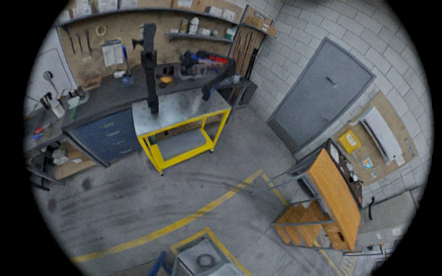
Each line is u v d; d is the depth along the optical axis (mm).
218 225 1061
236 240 977
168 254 661
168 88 901
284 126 2160
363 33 492
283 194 1546
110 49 594
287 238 1026
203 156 1586
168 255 653
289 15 1161
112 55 655
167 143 1193
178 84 977
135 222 753
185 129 1555
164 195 1091
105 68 687
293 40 1365
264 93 2265
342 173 999
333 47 950
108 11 267
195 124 1664
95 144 658
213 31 1075
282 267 749
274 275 663
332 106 1310
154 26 383
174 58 1204
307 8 882
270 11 1189
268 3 1039
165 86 890
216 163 1582
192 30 933
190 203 1141
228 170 1570
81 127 464
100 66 627
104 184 817
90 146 619
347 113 1127
